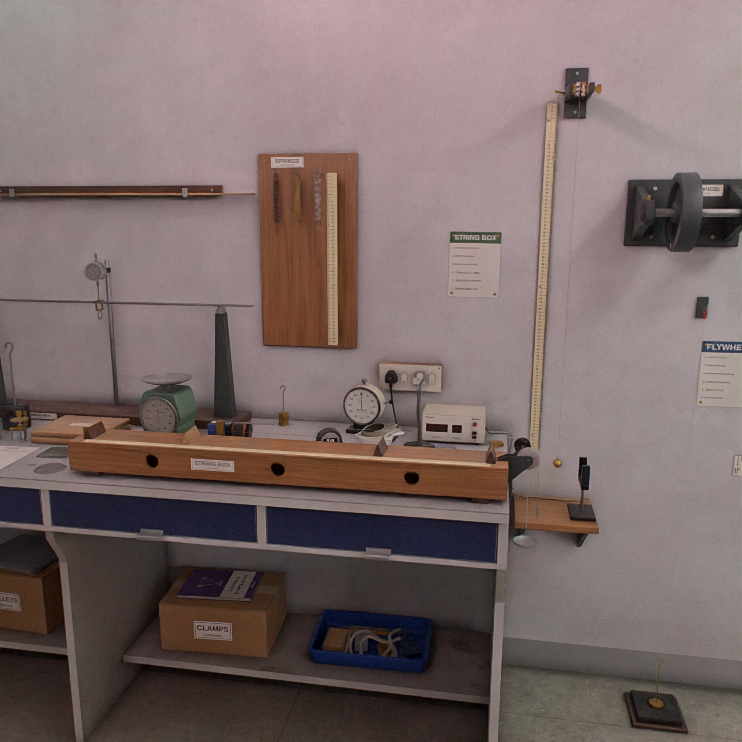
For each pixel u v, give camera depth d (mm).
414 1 2016
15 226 2370
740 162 1955
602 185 2028
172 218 2270
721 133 1948
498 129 2046
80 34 2201
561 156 2031
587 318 2109
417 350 2218
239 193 2166
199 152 2211
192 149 2213
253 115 2159
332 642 2218
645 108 1969
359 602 2431
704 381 2086
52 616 2349
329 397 2300
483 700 2039
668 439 2140
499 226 2100
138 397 2419
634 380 2122
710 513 2163
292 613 2461
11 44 2246
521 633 2350
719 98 1932
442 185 2105
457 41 2018
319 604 2459
